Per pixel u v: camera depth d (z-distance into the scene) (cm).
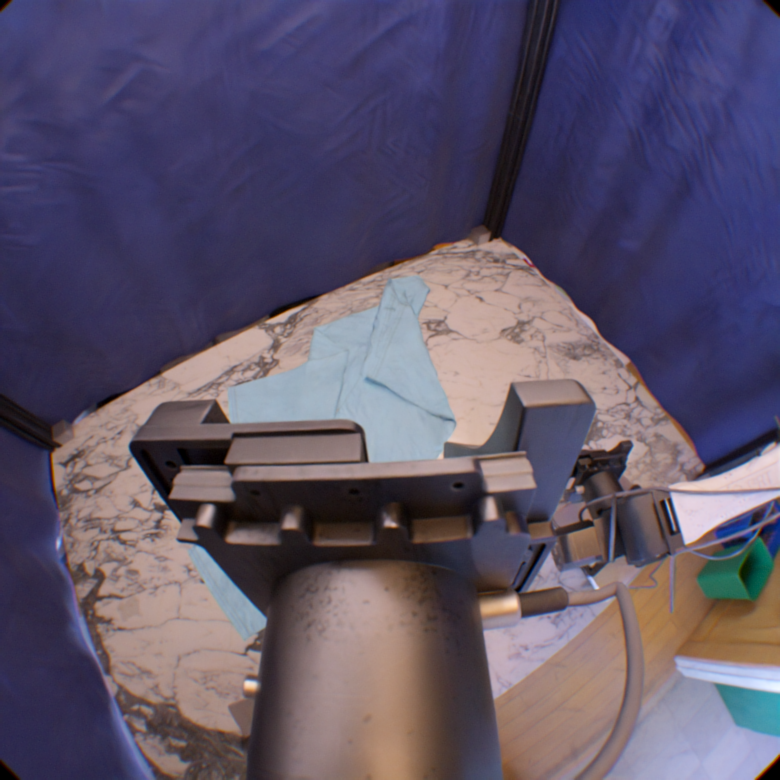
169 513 57.3
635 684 5.1
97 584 49.5
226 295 67.6
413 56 45.8
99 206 39.6
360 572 7.1
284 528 6.6
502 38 47.1
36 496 51.0
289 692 5.3
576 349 75.5
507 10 42.1
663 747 85.5
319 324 77.6
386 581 7.0
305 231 65.9
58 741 23.6
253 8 29.9
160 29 26.0
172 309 61.9
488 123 63.6
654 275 57.7
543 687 108.3
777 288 36.1
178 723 39.2
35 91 22.3
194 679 43.6
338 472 6.7
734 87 26.9
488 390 70.3
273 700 5.3
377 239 79.5
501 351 74.8
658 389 67.9
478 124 62.8
